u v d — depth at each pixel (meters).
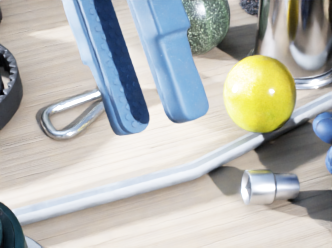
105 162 0.640
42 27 0.855
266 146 0.641
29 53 0.807
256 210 0.576
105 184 0.616
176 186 0.607
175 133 0.667
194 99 0.278
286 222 0.563
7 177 0.634
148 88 0.730
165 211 0.584
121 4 0.886
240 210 0.578
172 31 0.273
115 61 0.307
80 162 0.643
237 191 0.596
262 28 0.705
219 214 0.576
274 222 0.564
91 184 0.618
